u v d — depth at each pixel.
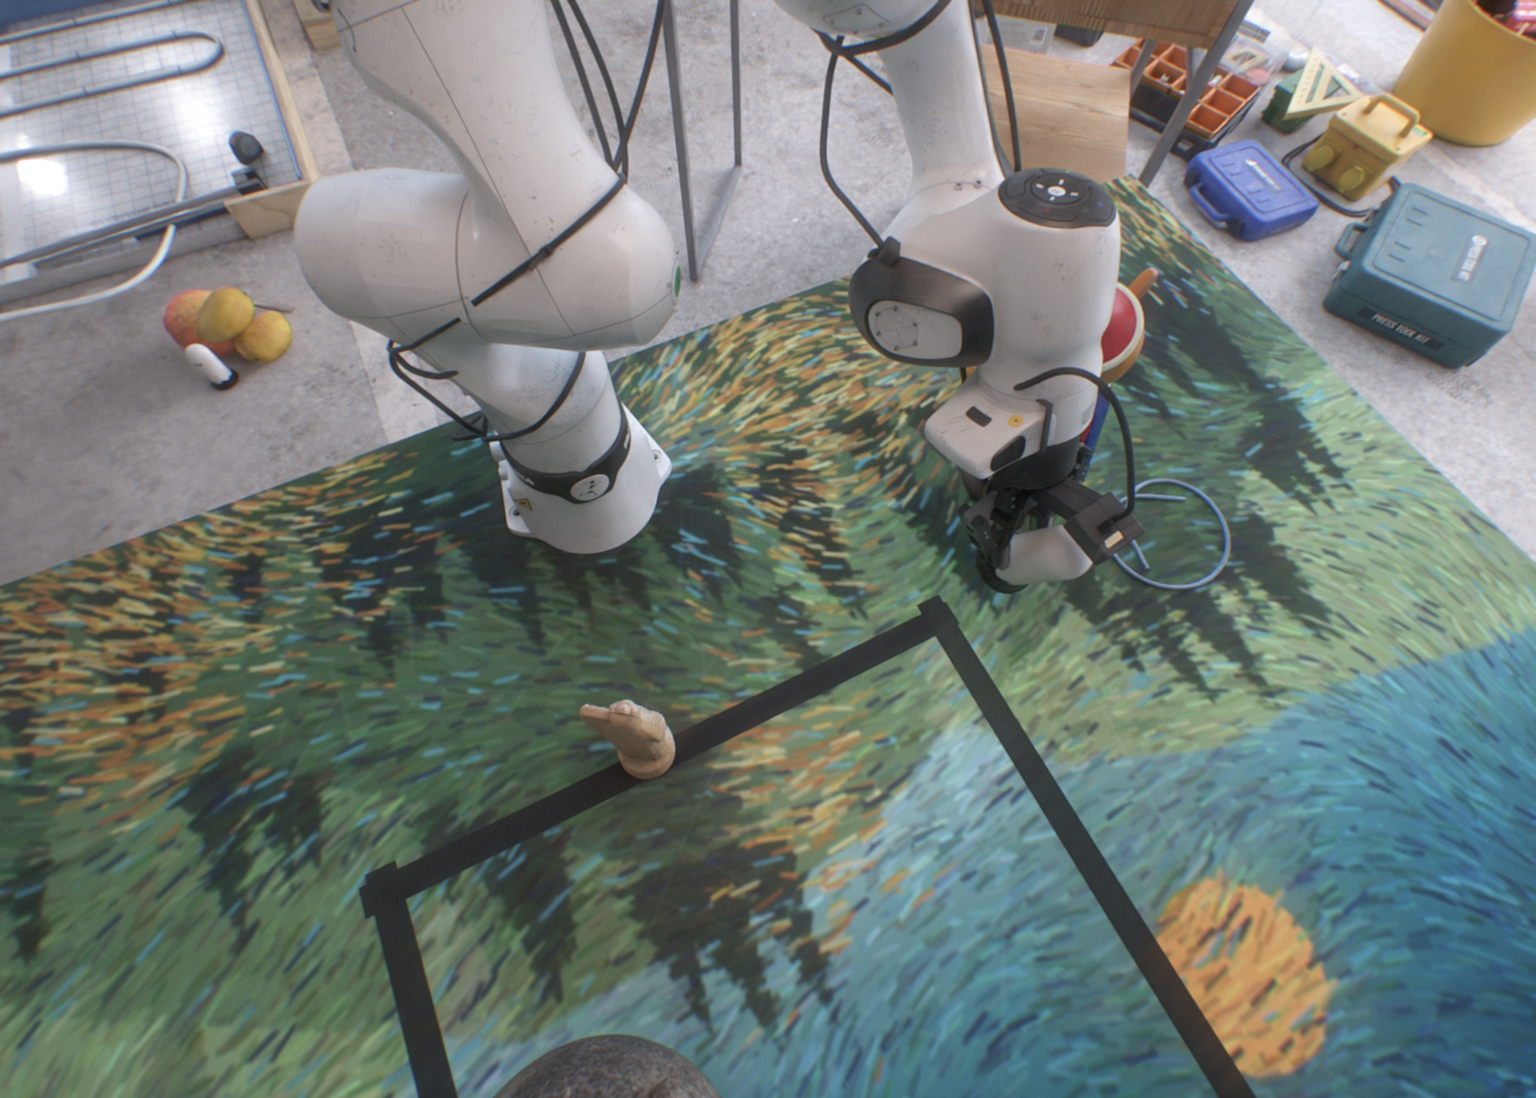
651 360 0.883
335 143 2.243
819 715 0.702
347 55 0.384
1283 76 2.537
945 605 0.755
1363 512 0.819
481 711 0.694
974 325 0.477
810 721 0.700
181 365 1.860
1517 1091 0.585
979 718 0.705
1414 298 1.900
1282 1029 0.599
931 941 0.620
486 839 0.645
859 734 0.696
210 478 1.720
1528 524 1.772
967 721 0.704
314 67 2.401
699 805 0.663
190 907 0.614
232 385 1.831
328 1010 0.585
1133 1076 0.582
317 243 0.453
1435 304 1.883
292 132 2.089
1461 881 0.653
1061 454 0.561
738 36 1.871
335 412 1.812
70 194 2.042
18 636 0.712
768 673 0.719
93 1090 0.558
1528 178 2.335
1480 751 0.705
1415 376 1.965
